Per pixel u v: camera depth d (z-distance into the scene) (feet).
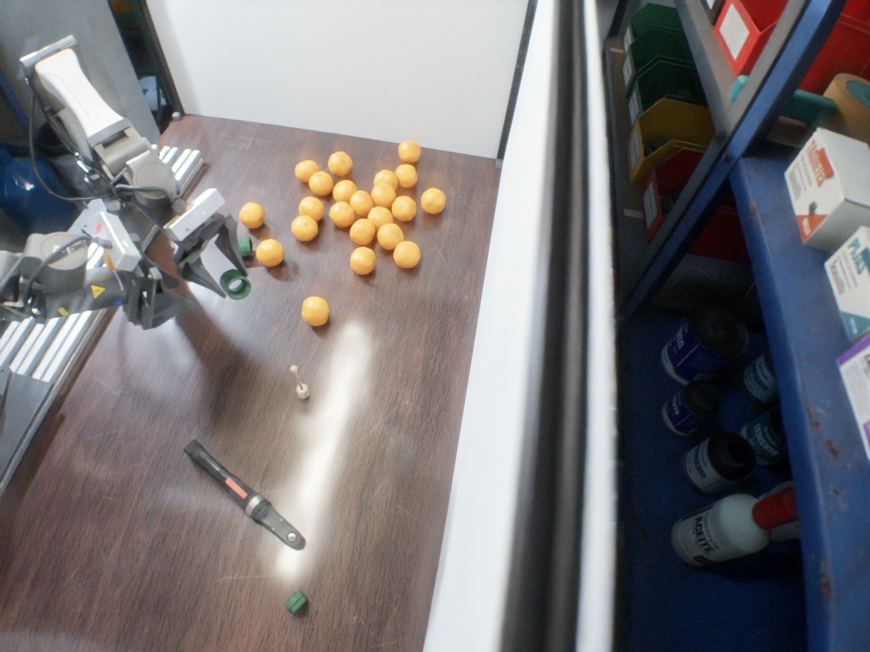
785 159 1.750
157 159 2.305
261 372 3.115
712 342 2.237
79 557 2.452
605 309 0.580
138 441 2.831
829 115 1.770
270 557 2.522
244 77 4.141
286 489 2.722
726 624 1.866
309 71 3.984
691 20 2.402
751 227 1.605
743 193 1.690
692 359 2.326
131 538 2.529
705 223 2.154
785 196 1.630
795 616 1.870
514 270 1.589
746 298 2.817
